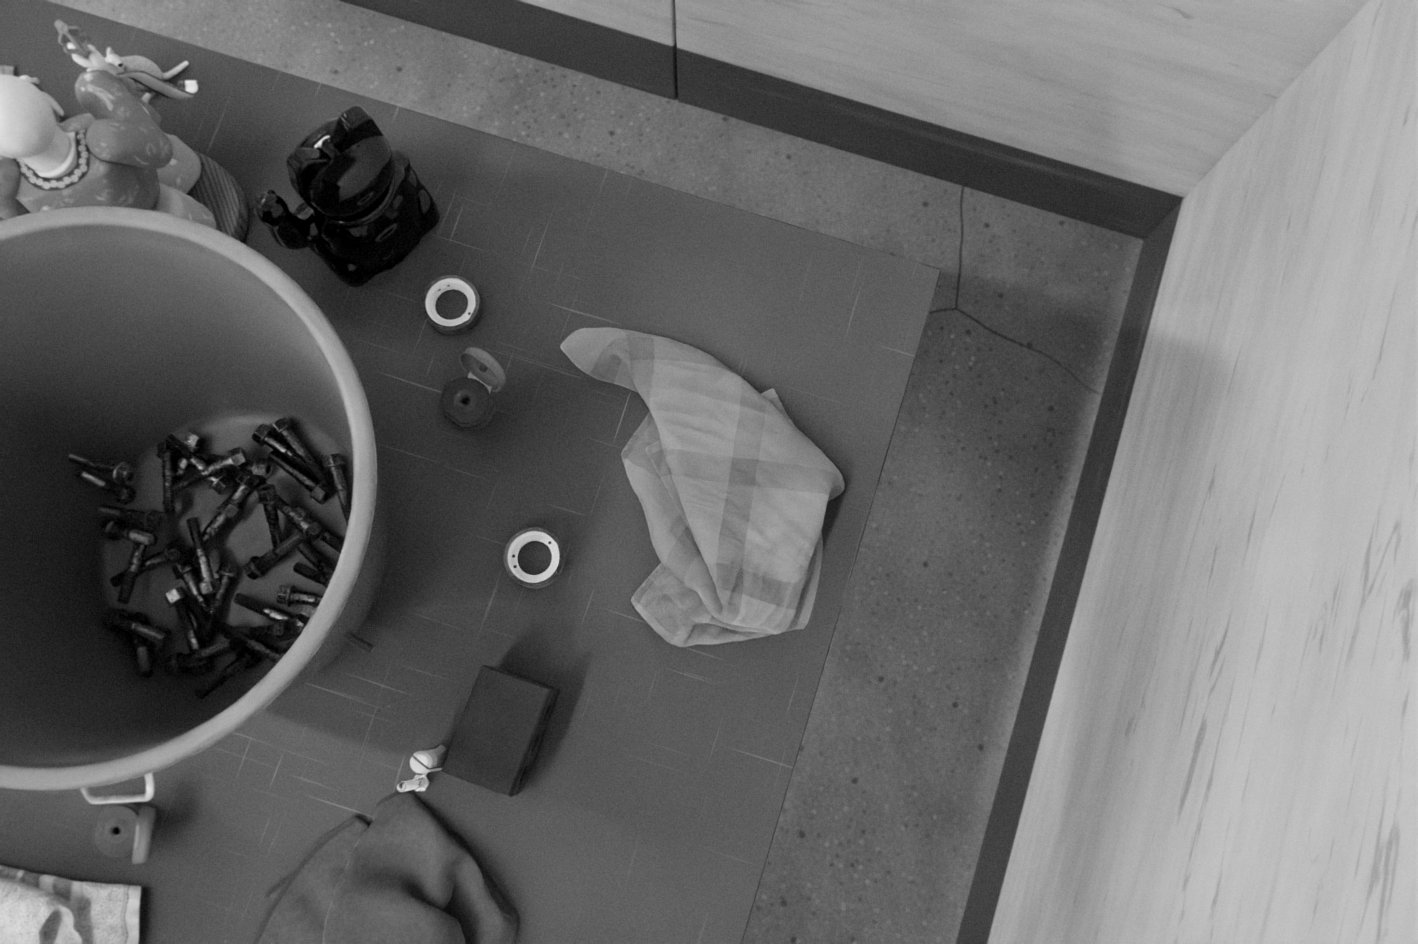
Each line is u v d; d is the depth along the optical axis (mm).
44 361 826
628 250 1003
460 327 978
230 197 988
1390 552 816
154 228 716
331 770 929
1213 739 1001
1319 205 1133
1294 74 1313
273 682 669
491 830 922
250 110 1022
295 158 855
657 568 955
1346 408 948
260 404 957
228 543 953
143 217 716
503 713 887
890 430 978
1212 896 917
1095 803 1233
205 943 906
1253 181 1348
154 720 832
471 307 986
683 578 933
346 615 777
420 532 961
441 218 1007
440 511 964
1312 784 823
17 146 805
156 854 917
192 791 925
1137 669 1232
